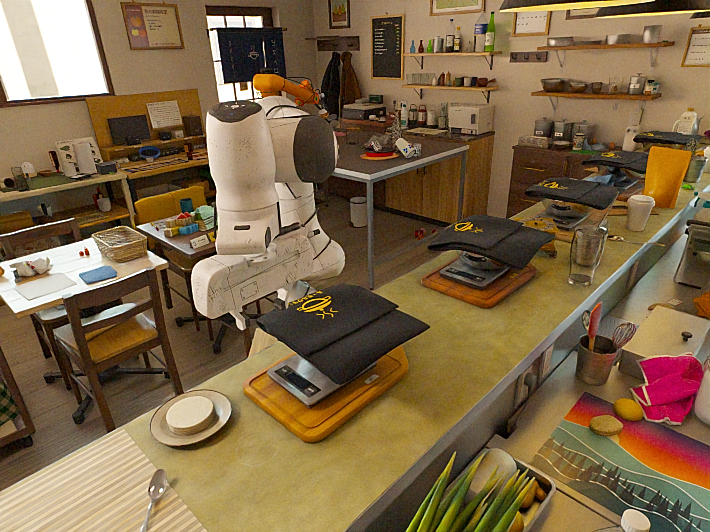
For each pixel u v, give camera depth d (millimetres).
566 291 1421
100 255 2509
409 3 4601
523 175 3906
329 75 5439
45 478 865
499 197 4600
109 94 4256
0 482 2104
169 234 2718
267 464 873
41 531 772
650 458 1108
